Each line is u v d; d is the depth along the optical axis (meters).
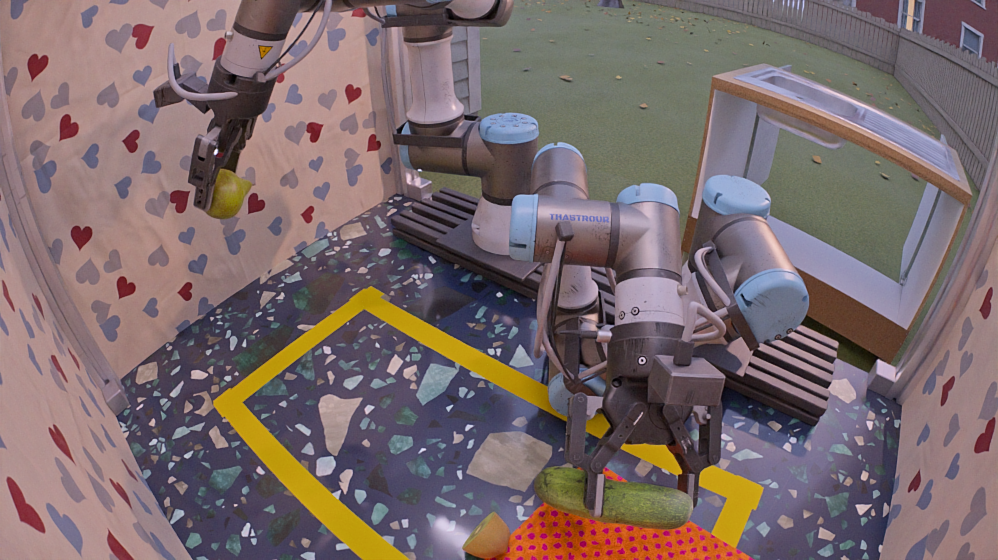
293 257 0.870
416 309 0.758
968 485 0.270
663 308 0.403
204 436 0.545
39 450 0.173
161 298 0.648
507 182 0.730
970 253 0.407
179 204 0.627
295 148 0.788
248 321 0.728
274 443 0.551
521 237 0.431
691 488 0.375
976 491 0.249
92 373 0.518
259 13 0.339
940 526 0.288
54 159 0.392
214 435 0.548
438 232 0.869
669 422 0.384
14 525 0.084
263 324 0.724
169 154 0.578
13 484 0.107
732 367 0.600
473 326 0.730
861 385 0.615
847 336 1.494
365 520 0.481
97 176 0.475
